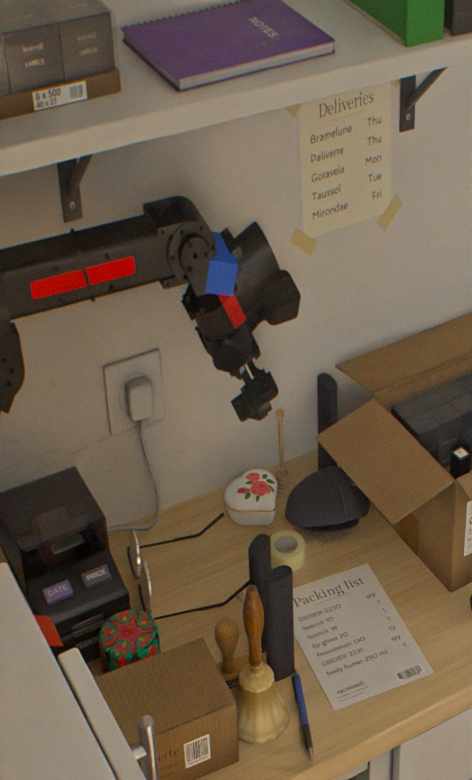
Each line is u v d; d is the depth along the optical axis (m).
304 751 1.531
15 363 1.406
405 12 1.456
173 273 1.465
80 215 1.554
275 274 1.522
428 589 1.741
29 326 1.590
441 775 1.676
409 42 1.471
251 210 1.696
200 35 1.435
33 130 1.278
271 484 1.814
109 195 1.571
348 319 1.874
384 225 1.831
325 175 1.735
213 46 1.414
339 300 1.848
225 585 1.727
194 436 1.811
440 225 1.892
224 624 1.553
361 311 1.881
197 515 1.826
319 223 1.766
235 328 1.542
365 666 1.632
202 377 1.773
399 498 1.639
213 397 1.799
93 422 1.706
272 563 1.750
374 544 1.800
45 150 1.272
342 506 1.797
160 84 1.370
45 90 1.302
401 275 1.893
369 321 1.898
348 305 1.862
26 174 1.500
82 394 1.677
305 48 1.424
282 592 1.540
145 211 1.458
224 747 1.490
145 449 1.742
